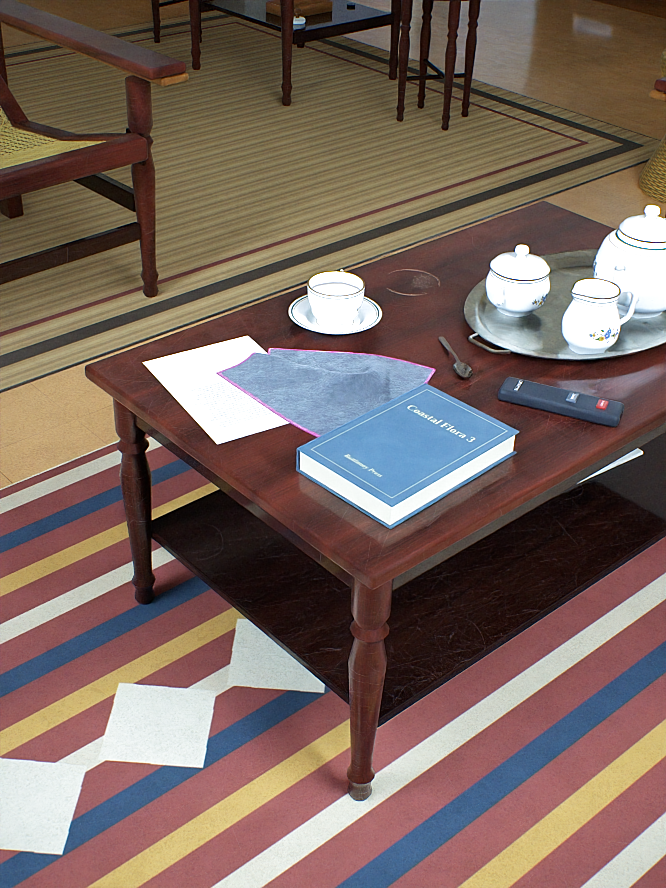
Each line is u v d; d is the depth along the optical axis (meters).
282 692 1.736
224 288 2.838
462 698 1.736
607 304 1.668
